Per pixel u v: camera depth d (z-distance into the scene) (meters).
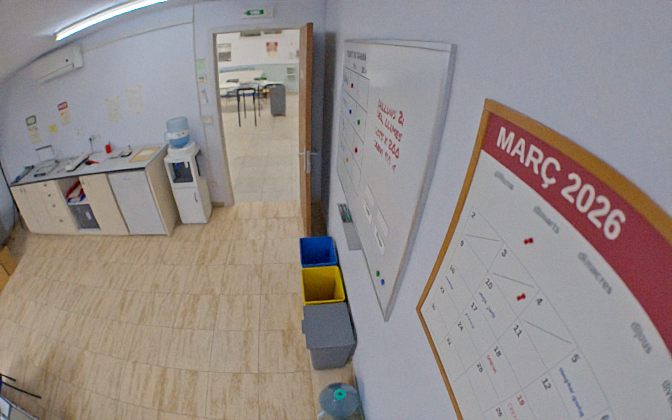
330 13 1.928
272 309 2.032
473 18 0.361
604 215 0.179
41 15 0.564
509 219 0.337
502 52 0.317
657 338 0.086
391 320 0.885
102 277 2.010
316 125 2.811
